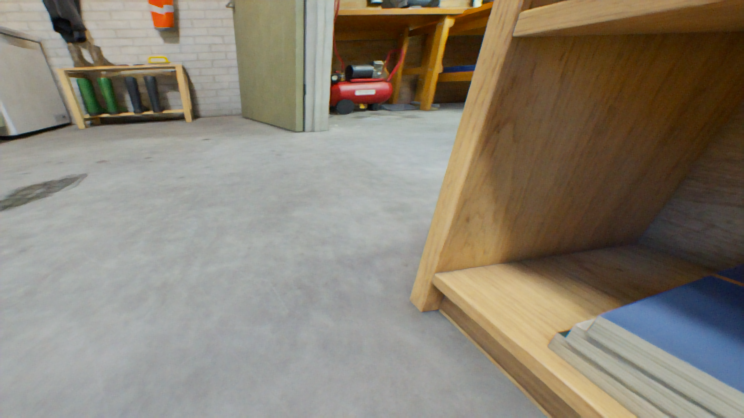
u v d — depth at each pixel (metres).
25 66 1.616
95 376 0.223
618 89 0.184
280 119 1.435
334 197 0.549
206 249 0.392
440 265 0.240
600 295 0.210
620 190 0.232
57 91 1.910
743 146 0.210
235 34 1.810
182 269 0.351
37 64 1.731
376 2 2.008
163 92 2.076
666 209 0.251
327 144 1.026
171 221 0.480
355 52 2.162
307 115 1.274
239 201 0.551
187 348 0.243
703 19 0.124
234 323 0.267
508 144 0.191
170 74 2.025
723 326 0.130
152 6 1.739
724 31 0.173
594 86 0.180
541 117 0.184
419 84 2.305
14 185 0.718
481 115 0.179
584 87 0.179
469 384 0.204
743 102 0.207
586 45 0.165
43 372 0.228
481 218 0.221
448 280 0.233
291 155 0.891
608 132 0.200
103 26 1.829
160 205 0.550
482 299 0.211
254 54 1.574
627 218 0.251
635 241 0.271
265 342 0.245
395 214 0.468
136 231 0.452
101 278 0.341
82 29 1.707
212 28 1.933
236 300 0.295
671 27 0.144
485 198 0.211
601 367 0.146
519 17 0.150
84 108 2.039
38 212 0.543
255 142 1.125
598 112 0.190
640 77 0.182
